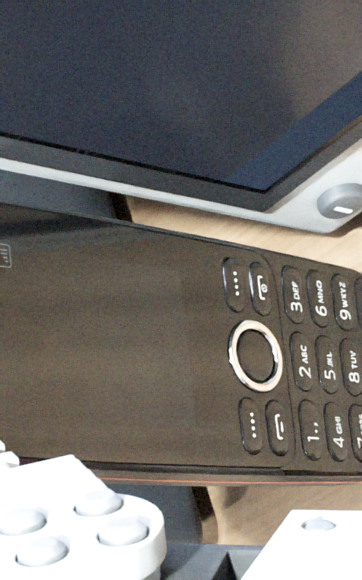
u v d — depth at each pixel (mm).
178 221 411
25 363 278
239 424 313
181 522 373
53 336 284
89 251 296
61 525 186
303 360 330
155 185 312
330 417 332
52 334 284
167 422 299
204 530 394
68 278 290
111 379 291
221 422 309
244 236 392
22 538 184
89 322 291
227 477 310
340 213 342
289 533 186
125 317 298
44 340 282
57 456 278
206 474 304
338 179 334
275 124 301
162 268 308
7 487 200
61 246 291
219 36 269
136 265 303
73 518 188
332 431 331
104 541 180
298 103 296
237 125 298
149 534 181
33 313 282
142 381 297
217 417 309
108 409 289
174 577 187
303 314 334
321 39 278
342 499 361
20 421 274
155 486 373
